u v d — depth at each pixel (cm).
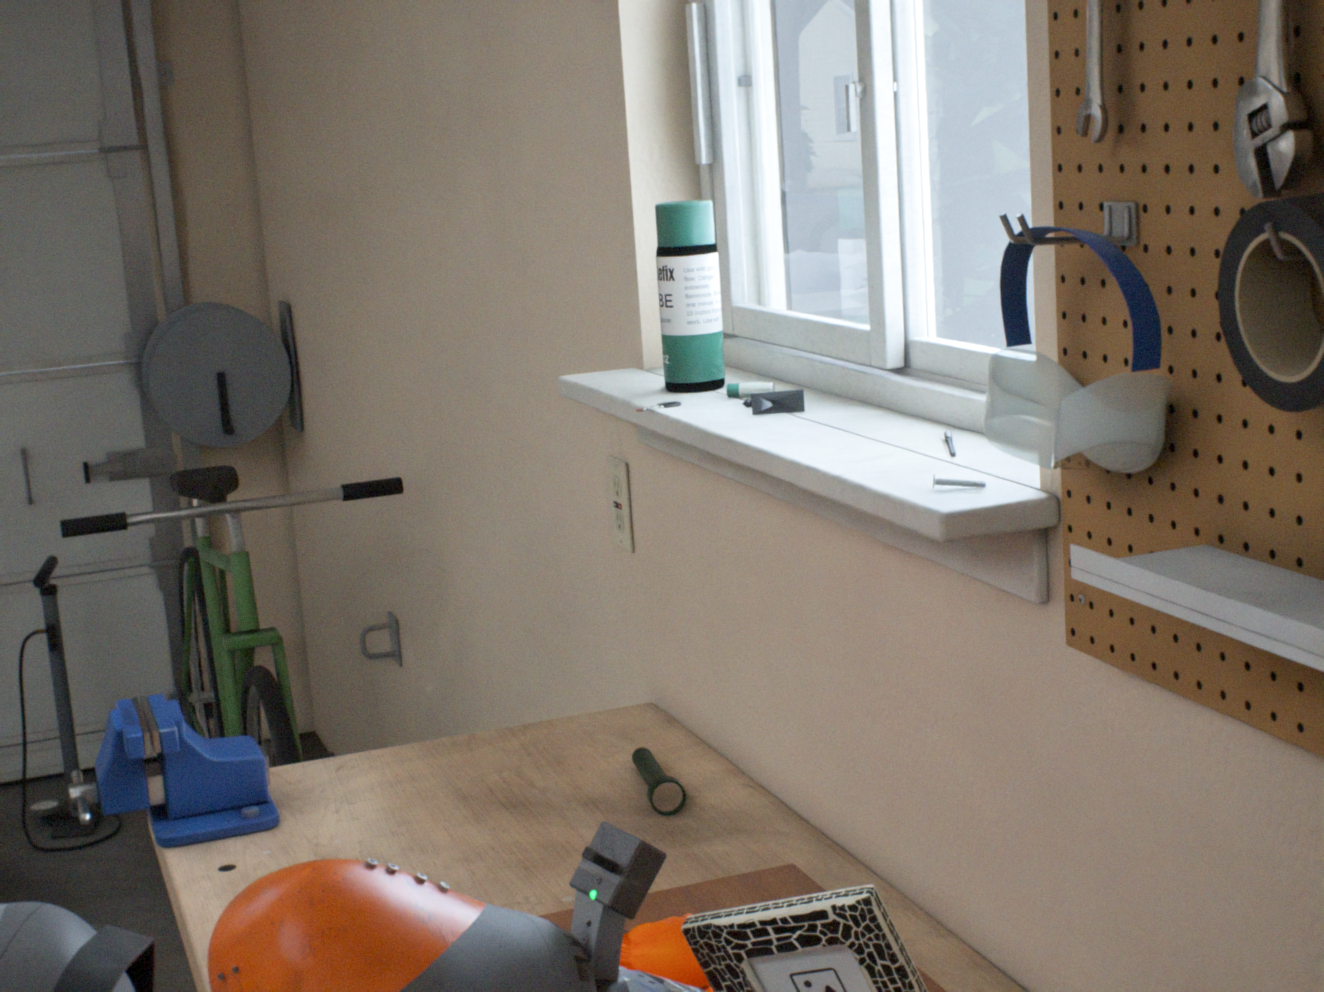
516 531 296.5
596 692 266.5
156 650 510.3
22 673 461.7
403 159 337.5
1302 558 113.9
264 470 516.8
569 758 222.7
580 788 212.5
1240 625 104.0
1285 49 107.0
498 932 103.7
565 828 200.9
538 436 277.7
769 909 114.6
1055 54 132.1
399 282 353.6
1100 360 131.7
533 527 286.8
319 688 514.4
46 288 486.6
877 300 188.4
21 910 98.7
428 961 98.3
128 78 485.1
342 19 372.0
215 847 202.3
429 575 361.8
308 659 526.9
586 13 233.1
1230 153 115.5
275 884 98.9
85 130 483.8
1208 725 129.4
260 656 524.3
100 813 471.8
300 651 527.9
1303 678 115.3
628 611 247.9
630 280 230.4
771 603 200.9
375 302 376.9
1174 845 135.2
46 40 477.7
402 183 340.7
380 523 401.7
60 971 95.5
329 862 100.4
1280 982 125.5
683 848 193.2
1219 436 120.1
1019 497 143.7
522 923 106.2
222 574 413.4
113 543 502.2
